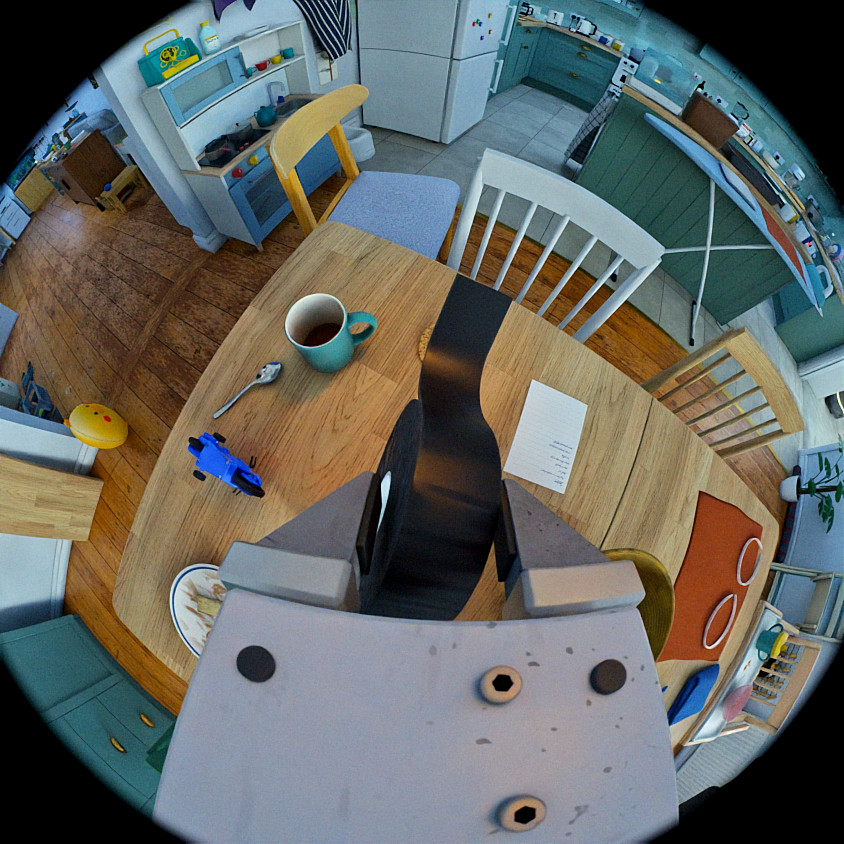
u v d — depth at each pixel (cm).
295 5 43.2
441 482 8.2
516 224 144.4
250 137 82.6
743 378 139.4
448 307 12.3
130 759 37.7
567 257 142.3
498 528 8.5
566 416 47.2
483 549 8.0
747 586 42.4
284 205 121.9
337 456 44.5
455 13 58.8
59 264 132.6
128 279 129.8
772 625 39.5
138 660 91.3
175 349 123.0
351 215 85.6
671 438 47.8
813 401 148.1
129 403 116.9
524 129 169.1
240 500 42.5
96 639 88.2
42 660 40.9
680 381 133.7
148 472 111.9
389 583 7.5
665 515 45.1
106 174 120.1
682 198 98.3
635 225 41.5
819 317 100.9
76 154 76.6
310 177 123.8
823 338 107.3
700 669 38.5
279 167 51.8
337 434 45.0
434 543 7.7
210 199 97.5
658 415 48.4
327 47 73.0
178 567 39.5
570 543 7.1
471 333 12.8
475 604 41.5
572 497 45.0
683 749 84.6
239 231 117.2
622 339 135.1
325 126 66.5
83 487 95.1
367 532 7.7
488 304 12.3
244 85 61.6
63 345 119.8
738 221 81.9
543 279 138.2
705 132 58.0
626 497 45.4
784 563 110.1
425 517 7.7
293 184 66.8
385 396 46.4
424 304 49.4
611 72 127.8
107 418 95.3
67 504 86.0
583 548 6.9
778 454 132.1
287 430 44.8
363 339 45.0
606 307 60.8
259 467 43.5
